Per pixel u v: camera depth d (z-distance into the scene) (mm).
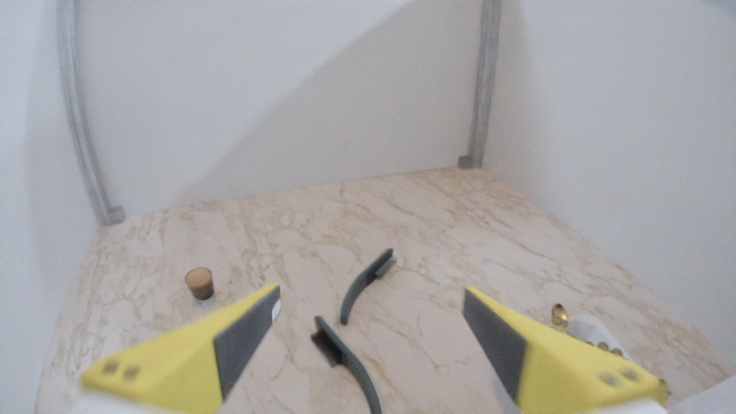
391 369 472
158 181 814
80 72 594
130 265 636
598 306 569
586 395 59
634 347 467
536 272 670
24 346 321
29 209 424
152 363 65
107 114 676
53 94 519
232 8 689
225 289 604
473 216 870
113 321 492
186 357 75
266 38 758
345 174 1028
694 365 396
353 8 798
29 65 397
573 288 620
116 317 502
